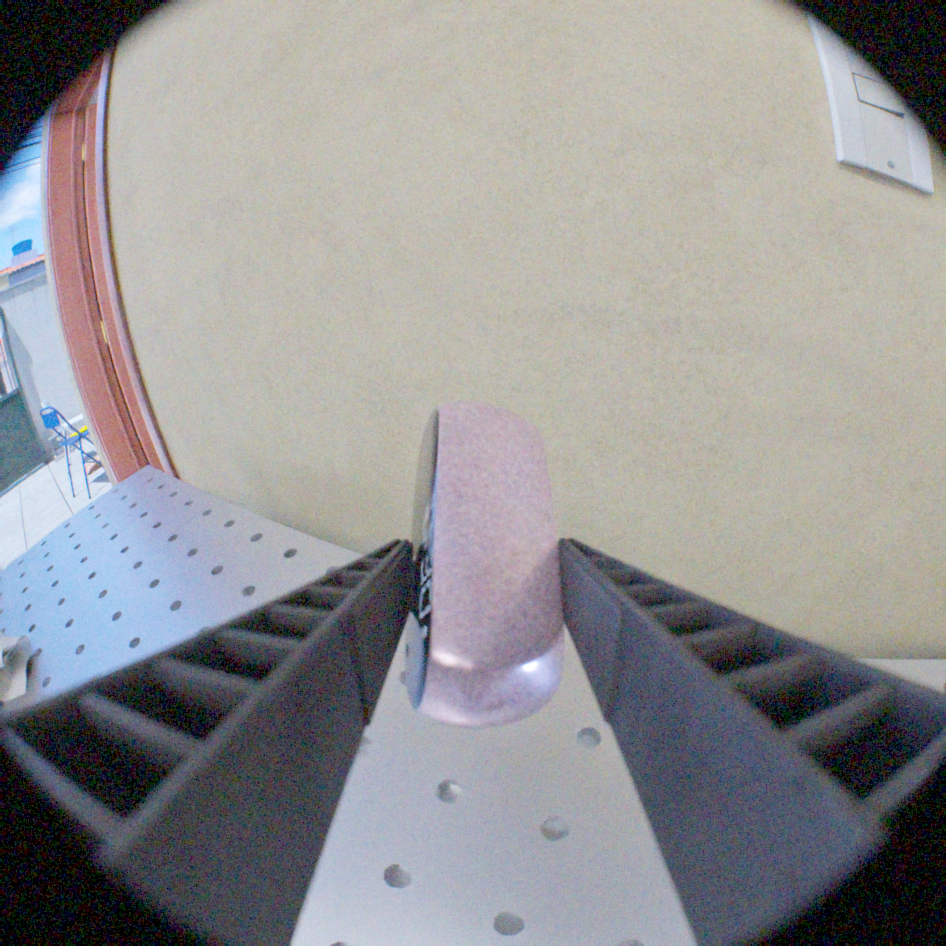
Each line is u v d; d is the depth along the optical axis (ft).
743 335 0.692
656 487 0.954
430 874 0.340
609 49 0.480
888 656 0.793
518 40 0.530
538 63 0.553
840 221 0.466
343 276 1.032
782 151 0.456
